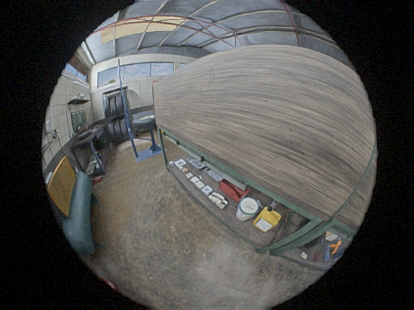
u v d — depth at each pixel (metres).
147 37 1.417
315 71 0.117
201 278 0.416
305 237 0.297
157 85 0.928
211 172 1.518
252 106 0.341
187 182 1.333
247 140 0.413
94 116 1.960
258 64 0.248
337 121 0.123
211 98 0.470
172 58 3.085
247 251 0.658
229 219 0.886
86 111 1.349
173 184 1.484
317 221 0.209
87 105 1.367
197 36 2.292
